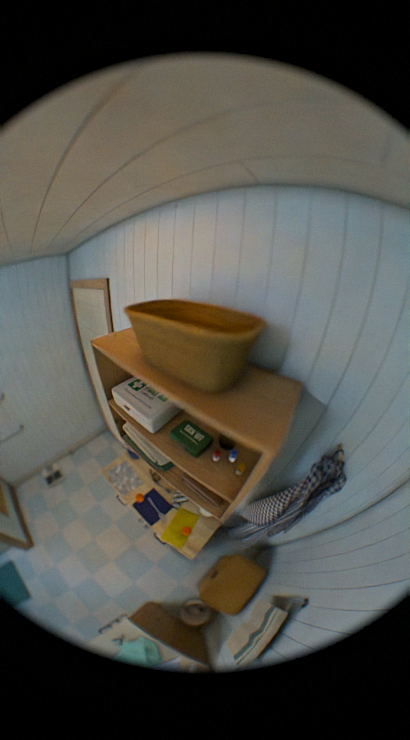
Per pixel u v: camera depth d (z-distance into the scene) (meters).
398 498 0.244
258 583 0.544
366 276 0.249
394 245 0.175
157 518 0.831
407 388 0.246
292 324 0.404
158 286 0.633
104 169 0.197
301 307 0.373
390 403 0.286
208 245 0.450
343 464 0.382
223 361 0.320
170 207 0.460
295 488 0.458
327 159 0.119
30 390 1.289
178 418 0.690
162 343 0.378
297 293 0.366
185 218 0.450
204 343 0.300
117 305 0.871
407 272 0.178
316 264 0.311
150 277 0.641
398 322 0.231
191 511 0.903
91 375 1.787
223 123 0.100
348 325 0.315
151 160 0.199
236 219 0.370
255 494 0.765
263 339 0.467
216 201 0.373
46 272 1.102
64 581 0.458
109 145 0.125
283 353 0.445
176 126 0.108
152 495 0.972
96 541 0.987
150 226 0.540
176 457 0.533
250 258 0.399
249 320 0.435
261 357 0.491
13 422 1.141
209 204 0.388
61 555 0.698
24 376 1.206
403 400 0.258
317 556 0.415
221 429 0.310
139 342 0.451
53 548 0.723
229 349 0.301
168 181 0.301
